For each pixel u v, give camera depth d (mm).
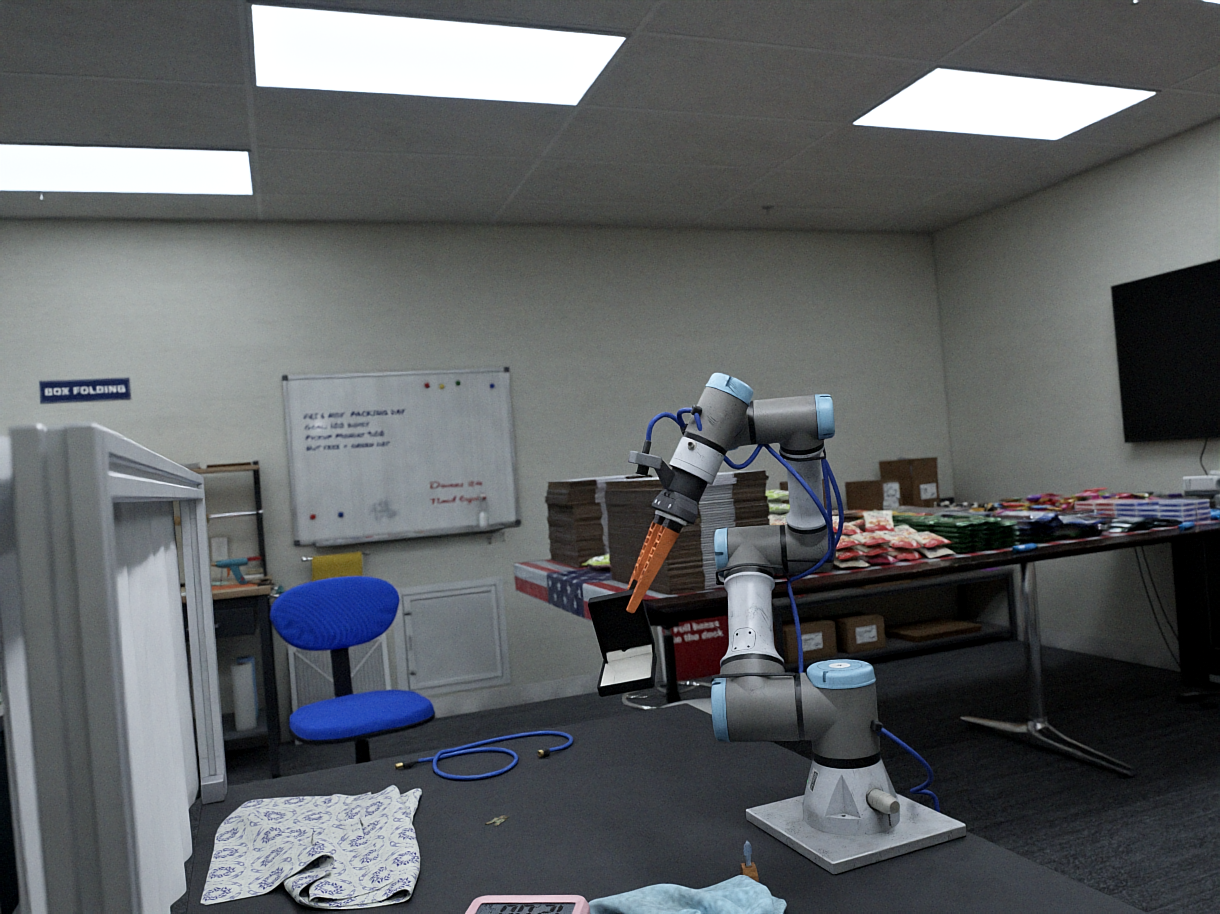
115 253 4475
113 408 4446
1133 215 4701
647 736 1726
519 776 1551
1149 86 3781
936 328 6145
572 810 1374
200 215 4548
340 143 3758
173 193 4157
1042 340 5336
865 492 5426
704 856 1176
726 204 5115
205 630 1568
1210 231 4312
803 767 1484
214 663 1571
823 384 5825
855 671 1191
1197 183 4355
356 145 3796
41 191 3975
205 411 4589
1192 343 4362
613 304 5360
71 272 4405
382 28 2818
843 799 1184
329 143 3748
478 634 5007
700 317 5548
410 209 4745
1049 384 5310
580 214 5090
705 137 4030
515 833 1301
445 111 3522
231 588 4100
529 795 1454
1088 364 5039
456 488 4990
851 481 5582
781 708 1202
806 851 1143
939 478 6105
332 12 2696
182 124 3429
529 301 5187
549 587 3194
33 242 4353
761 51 3211
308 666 4676
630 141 4009
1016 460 5595
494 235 5133
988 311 5728
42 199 3984
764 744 1621
